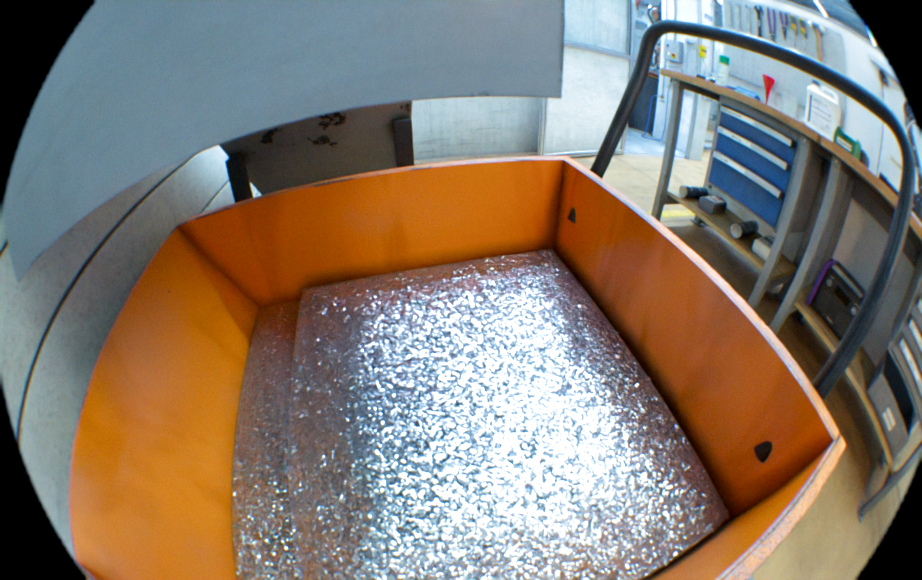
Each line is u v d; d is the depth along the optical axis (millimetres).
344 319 500
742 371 281
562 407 384
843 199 706
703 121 2779
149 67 64
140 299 318
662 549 254
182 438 296
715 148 1148
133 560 98
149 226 421
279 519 309
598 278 565
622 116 494
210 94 89
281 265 576
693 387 364
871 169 484
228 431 386
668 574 203
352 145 777
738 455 276
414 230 613
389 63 108
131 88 64
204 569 191
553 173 611
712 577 108
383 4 91
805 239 1012
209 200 695
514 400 395
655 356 440
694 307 354
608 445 342
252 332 558
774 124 776
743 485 258
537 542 270
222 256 522
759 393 254
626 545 263
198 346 409
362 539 264
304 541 269
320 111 112
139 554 115
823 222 666
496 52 115
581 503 295
